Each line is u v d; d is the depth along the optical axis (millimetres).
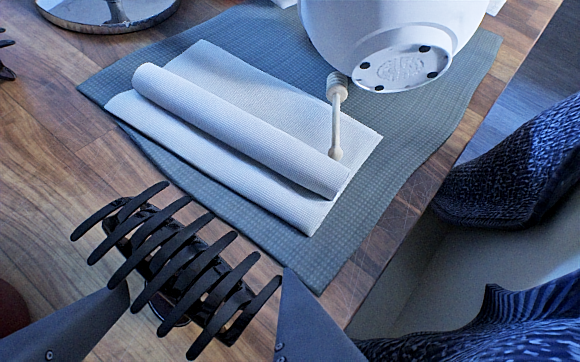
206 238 257
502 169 443
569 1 2252
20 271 228
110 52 352
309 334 124
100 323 168
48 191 262
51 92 314
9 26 354
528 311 236
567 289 203
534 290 222
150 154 287
